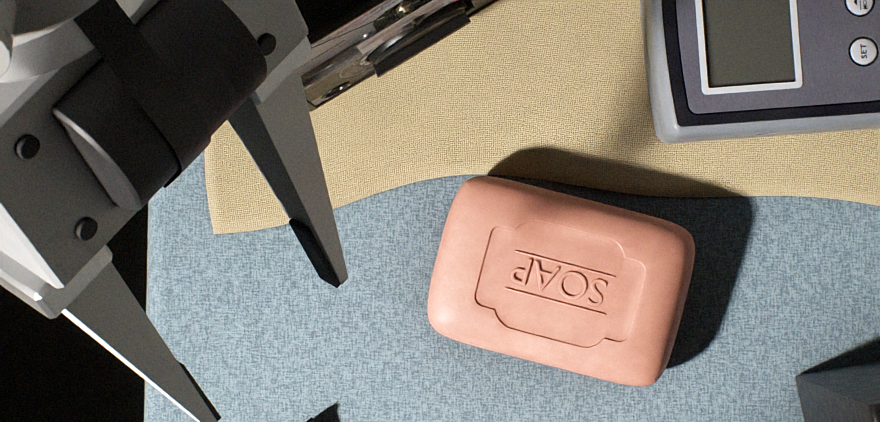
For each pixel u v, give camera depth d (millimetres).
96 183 459
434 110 697
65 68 435
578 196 694
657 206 693
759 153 691
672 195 692
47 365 1589
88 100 437
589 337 666
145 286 1587
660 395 690
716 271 691
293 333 698
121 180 442
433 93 698
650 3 649
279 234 699
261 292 699
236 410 698
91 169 454
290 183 546
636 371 667
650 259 663
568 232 667
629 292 664
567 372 692
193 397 555
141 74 435
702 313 690
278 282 699
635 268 664
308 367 697
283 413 697
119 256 1589
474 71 697
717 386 689
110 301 502
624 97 694
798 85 642
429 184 697
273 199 699
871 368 655
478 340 673
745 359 689
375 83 698
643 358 665
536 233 667
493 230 669
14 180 438
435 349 695
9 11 402
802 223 690
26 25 412
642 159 692
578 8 696
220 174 699
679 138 649
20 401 1589
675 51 644
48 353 1589
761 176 690
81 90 438
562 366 673
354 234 698
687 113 643
